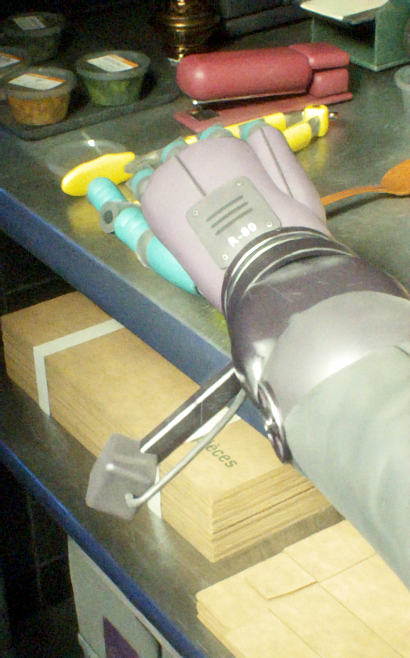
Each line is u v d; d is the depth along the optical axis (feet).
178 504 3.741
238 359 1.669
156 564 3.681
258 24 4.213
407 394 1.269
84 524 3.846
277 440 1.564
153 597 3.563
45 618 5.398
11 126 3.587
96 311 4.476
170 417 1.745
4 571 5.418
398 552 1.167
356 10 3.813
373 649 3.231
